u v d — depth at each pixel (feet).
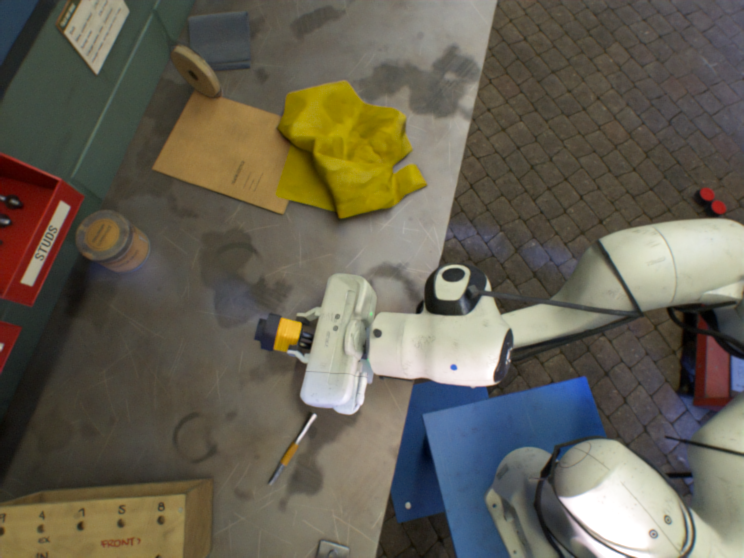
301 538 2.285
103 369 2.523
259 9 3.249
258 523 2.304
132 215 2.790
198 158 2.888
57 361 2.536
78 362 2.534
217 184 2.836
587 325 1.936
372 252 2.722
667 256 1.676
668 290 1.697
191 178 2.847
